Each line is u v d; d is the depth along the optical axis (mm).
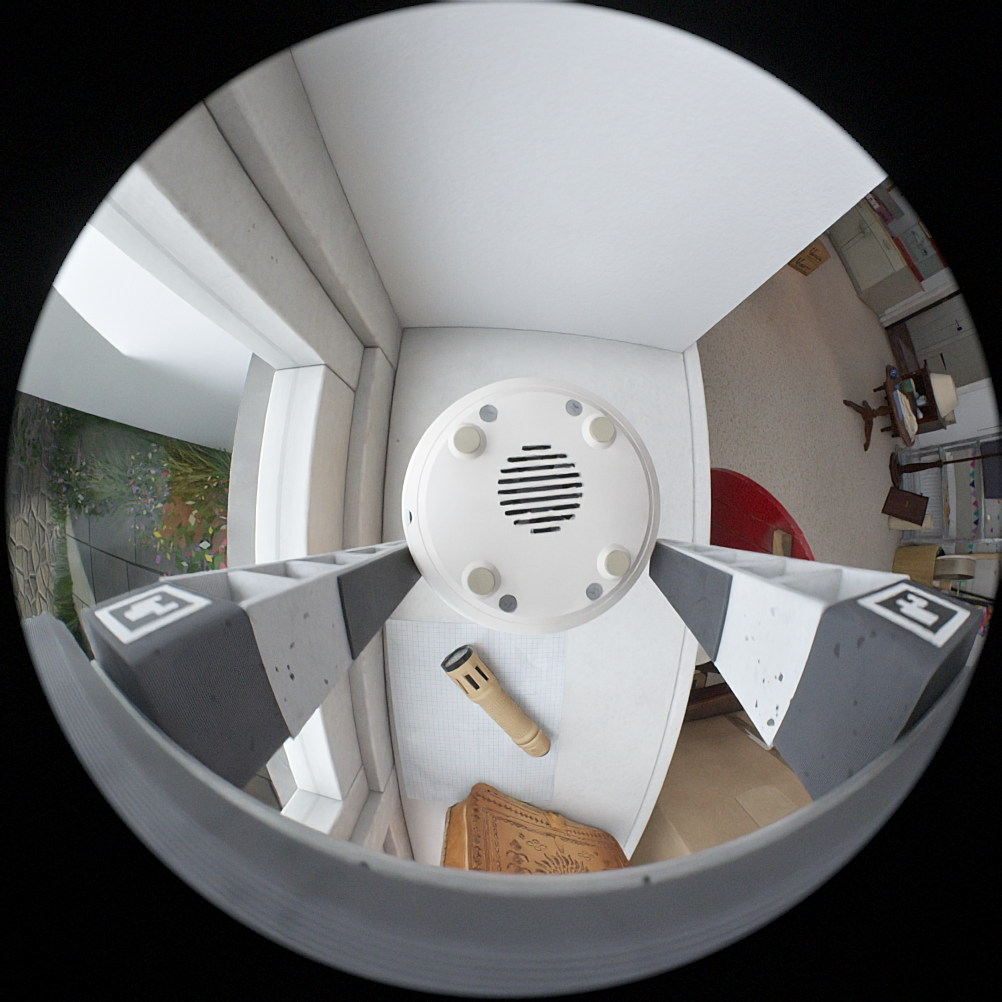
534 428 89
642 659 290
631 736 285
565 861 191
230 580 55
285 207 88
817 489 1268
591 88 60
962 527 734
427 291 241
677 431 304
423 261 202
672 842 327
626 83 53
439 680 279
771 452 1256
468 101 73
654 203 130
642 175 111
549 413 90
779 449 1261
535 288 236
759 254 142
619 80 52
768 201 95
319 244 121
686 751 602
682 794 444
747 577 51
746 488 662
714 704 757
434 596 284
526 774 276
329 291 164
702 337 1267
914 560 1071
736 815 331
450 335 298
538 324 293
